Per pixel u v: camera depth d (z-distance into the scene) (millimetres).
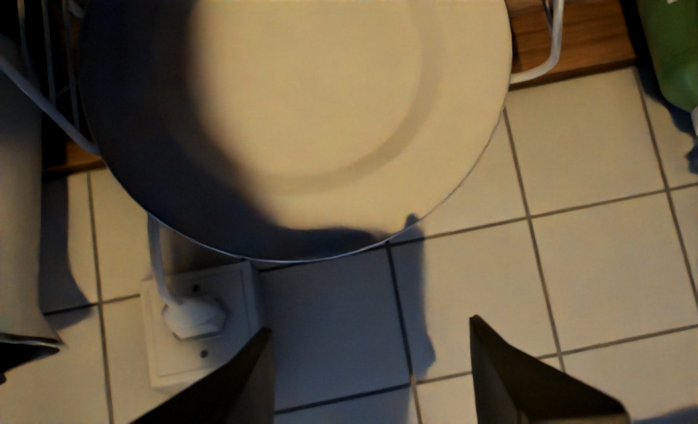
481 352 252
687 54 666
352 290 708
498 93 499
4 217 569
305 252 484
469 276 710
